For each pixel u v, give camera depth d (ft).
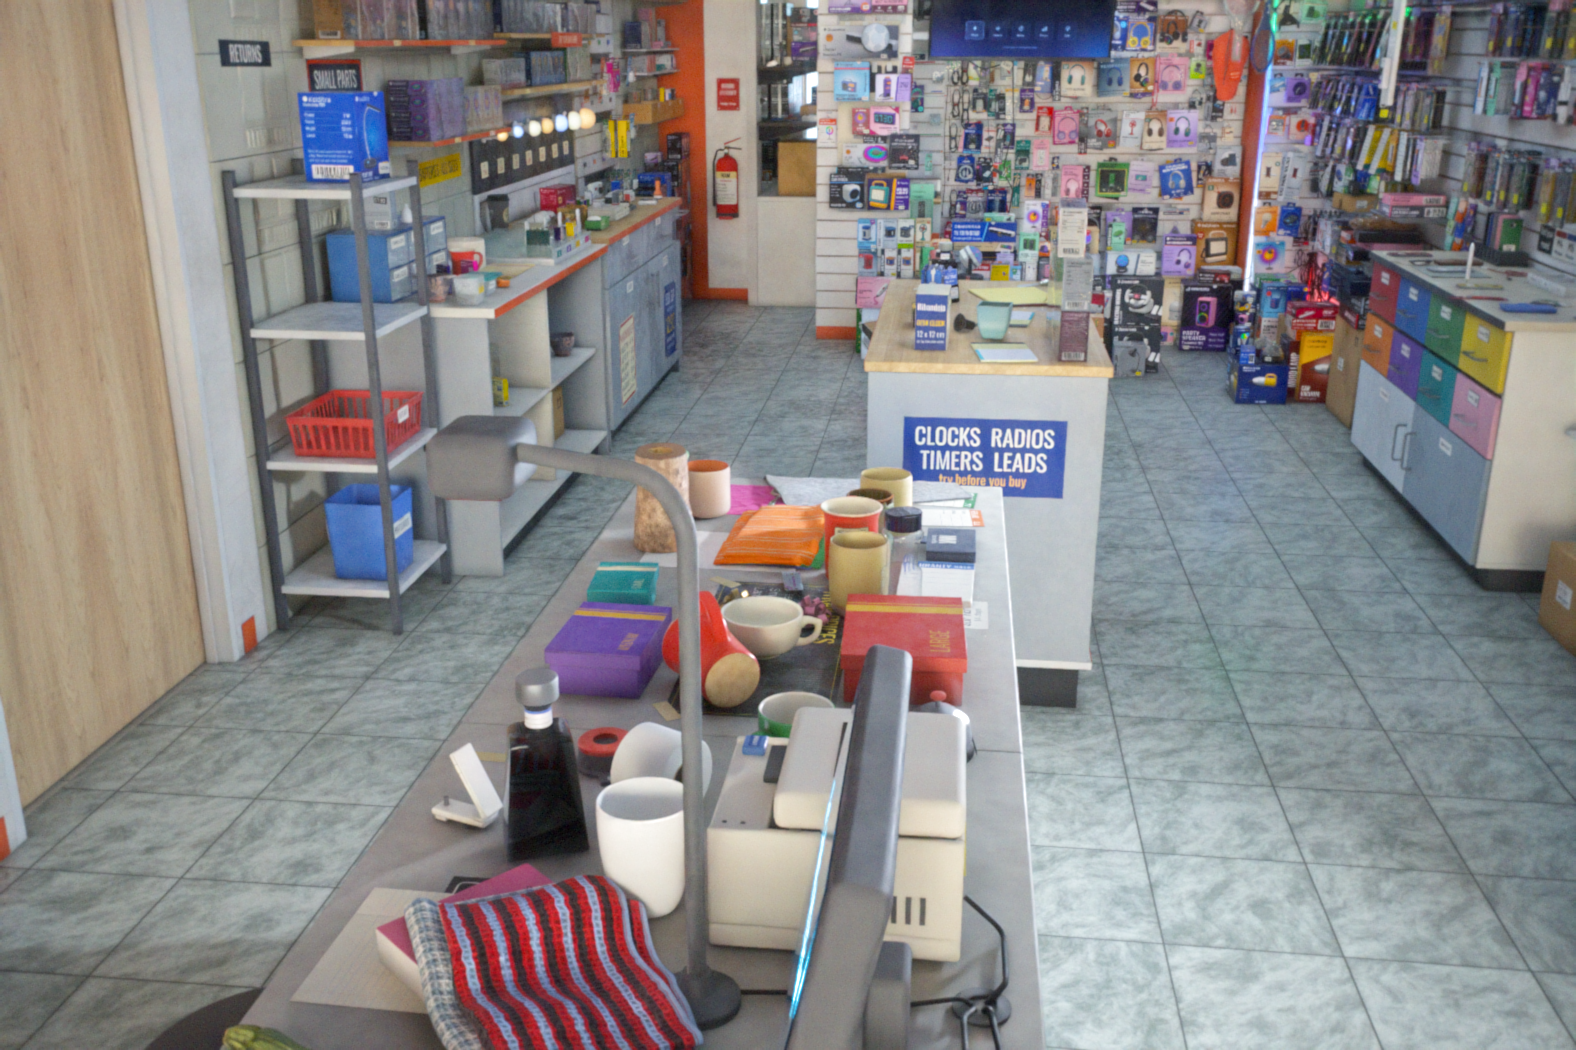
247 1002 5.490
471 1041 3.566
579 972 3.909
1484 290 15.982
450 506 15.401
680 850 4.198
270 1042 3.594
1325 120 25.140
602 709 5.602
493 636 14.035
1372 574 15.647
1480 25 19.700
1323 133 25.124
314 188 12.883
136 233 12.070
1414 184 22.223
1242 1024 8.530
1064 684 12.465
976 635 6.293
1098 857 10.250
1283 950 9.218
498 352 17.003
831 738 4.258
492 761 5.201
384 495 13.605
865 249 26.249
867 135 26.585
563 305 19.528
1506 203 17.345
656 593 6.726
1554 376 14.381
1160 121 28.758
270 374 13.873
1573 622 13.590
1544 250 17.176
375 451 13.711
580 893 4.066
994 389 11.657
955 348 12.199
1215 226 28.961
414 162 13.985
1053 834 10.544
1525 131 17.971
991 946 4.142
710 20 30.310
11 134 10.467
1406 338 17.503
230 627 13.354
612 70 24.762
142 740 11.977
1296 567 15.853
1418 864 10.178
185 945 9.281
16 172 10.534
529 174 21.741
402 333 14.853
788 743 4.257
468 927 3.912
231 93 12.964
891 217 27.021
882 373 11.723
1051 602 12.174
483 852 4.621
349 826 10.663
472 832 4.737
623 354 20.600
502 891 4.203
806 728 4.320
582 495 18.364
